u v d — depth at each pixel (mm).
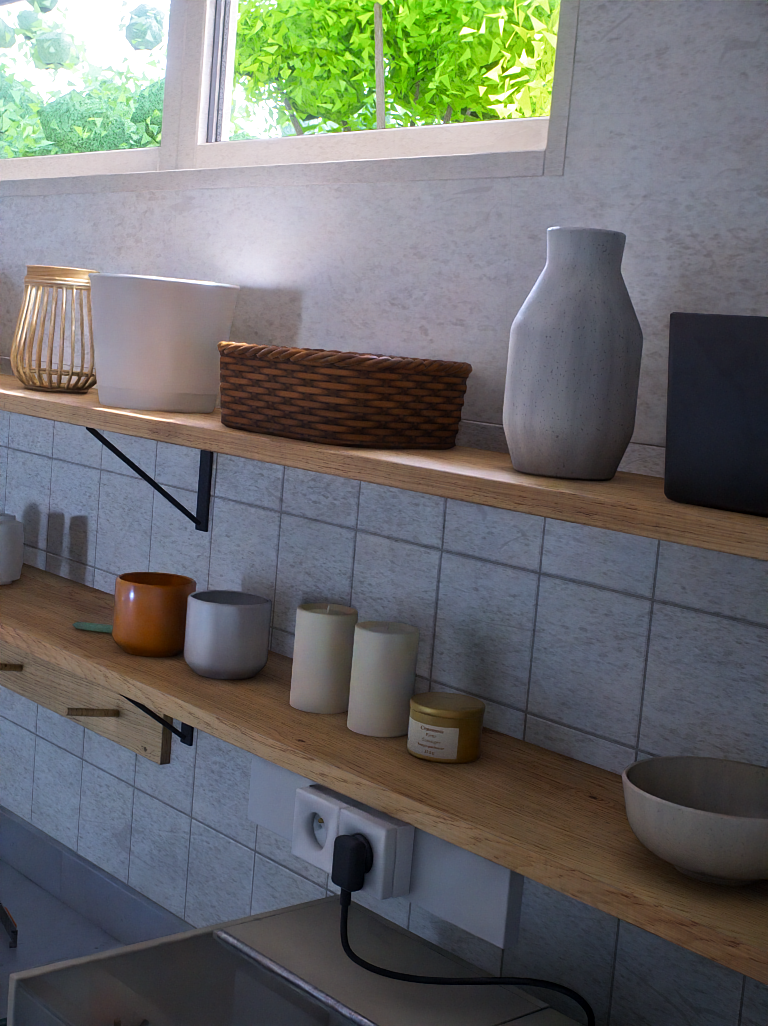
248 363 1545
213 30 2164
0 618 1940
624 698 1449
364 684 1516
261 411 1535
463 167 1613
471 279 1607
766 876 1140
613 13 1453
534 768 1451
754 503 1106
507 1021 1320
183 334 1766
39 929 2167
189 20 2180
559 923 1517
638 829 1173
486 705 1593
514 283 1559
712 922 1087
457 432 1540
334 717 1580
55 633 1877
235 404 1573
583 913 1493
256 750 1495
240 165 2088
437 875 1331
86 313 2230
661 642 1414
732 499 1121
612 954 1465
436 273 1649
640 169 1430
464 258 1615
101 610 2049
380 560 1722
